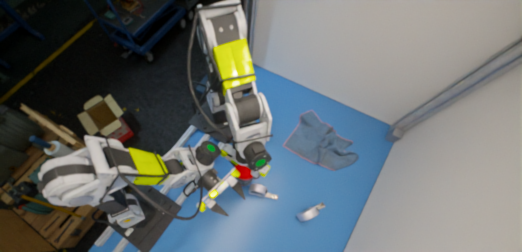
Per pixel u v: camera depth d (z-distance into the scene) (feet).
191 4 6.565
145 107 5.955
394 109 2.068
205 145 1.393
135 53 6.714
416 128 1.921
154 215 1.922
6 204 5.158
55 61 6.778
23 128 4.525
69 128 5.842
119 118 5.153
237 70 1.049
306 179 2.087
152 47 6.767
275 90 2.483
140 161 1.090
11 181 4.787
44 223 4.463
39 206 3.996
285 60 2.320
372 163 2.109
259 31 2.199
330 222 1.934
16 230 4.052
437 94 1.714
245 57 1.040
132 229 1.891
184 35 6.881
